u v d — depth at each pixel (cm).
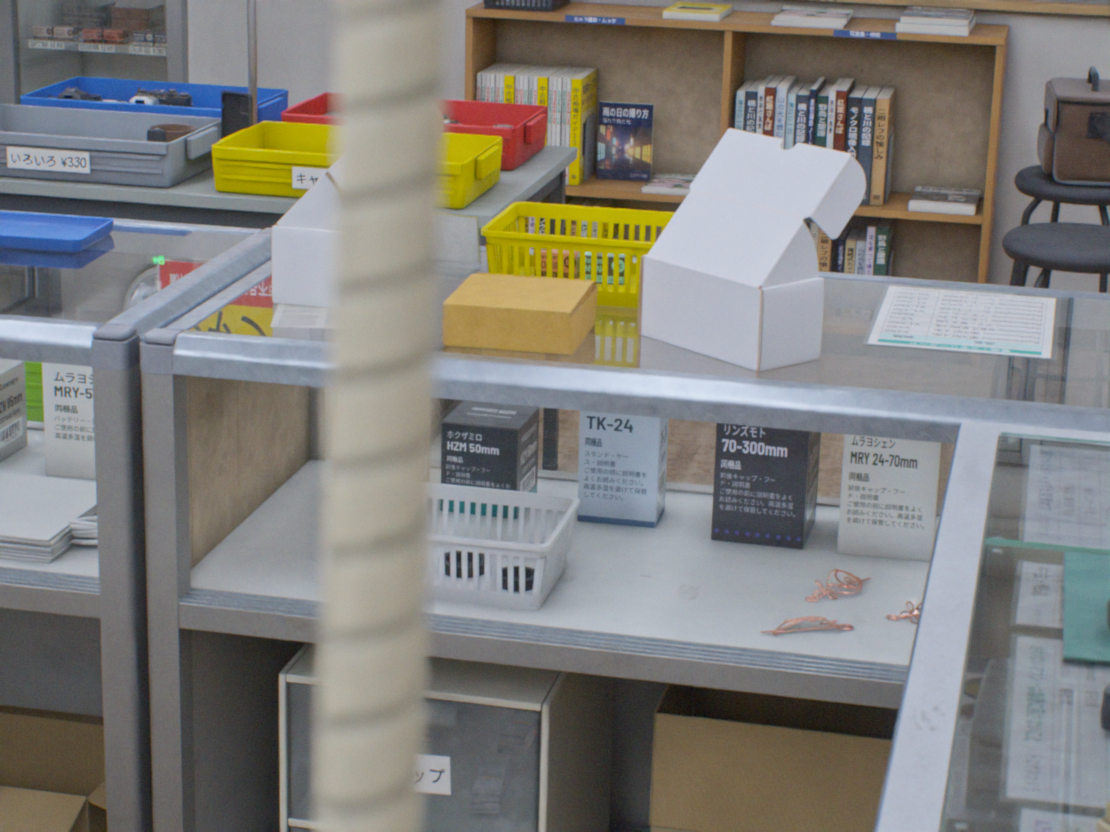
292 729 289.1
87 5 637.2
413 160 36.2
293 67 657.7
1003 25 608.7
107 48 614.0
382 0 35.8
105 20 640.3
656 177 633.0
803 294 261.4
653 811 283.7
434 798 296.7
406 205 36.3
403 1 35.8
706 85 632.1
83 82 519.3
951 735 167.7
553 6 610.0
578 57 637.8
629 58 634.7
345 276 36.6
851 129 604.6
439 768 283.4
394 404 36.7
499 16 611.9
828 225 261.1
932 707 172.3
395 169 36.1
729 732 278.6
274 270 282.7
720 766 280.1
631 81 636.4
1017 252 468.9
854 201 262.7
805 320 262.5
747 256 261.5
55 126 480.2
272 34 656.4
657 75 634.3
